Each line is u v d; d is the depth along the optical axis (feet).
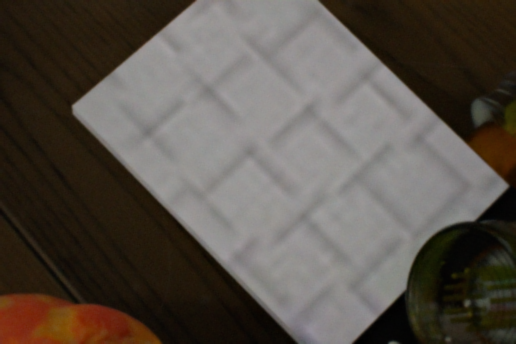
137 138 1.906
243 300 2.006
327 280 1.867
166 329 1.979
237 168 1.906
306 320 1.846
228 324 1.983
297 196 1.901
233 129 1.923
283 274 1.864
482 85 2.245
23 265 2.047
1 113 2.221
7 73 2.272
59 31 2.326
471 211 1.916
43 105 2.230
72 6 2.360
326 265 1.873
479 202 1.921
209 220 1.879
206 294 2.013
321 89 1.954
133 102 1.922
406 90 1.965
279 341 1.965
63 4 2.363
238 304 2.002
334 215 1.897
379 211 1.904
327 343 1.839
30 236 2.078
